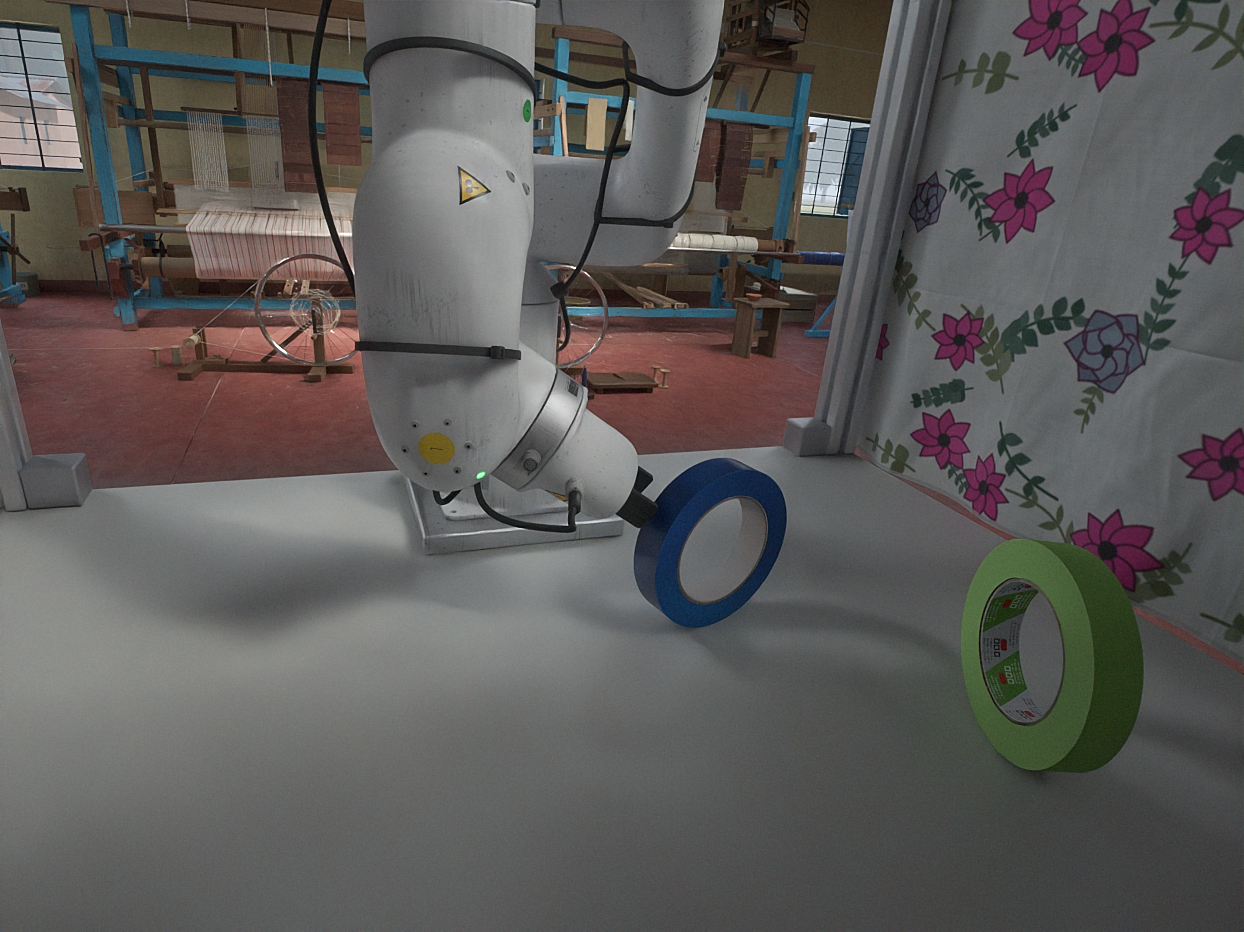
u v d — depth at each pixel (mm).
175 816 330
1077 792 383
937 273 734
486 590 528
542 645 472
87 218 5082
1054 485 641
